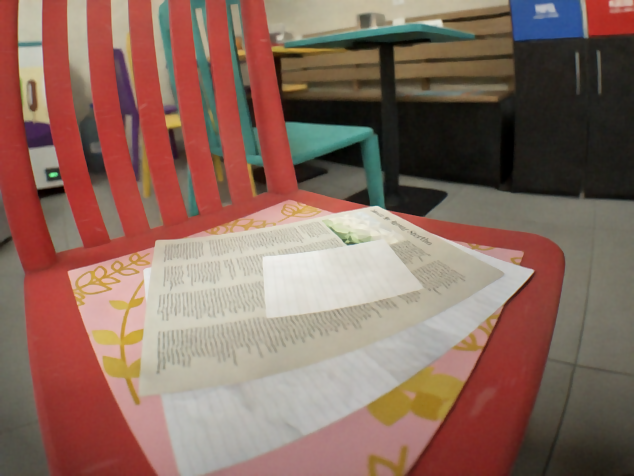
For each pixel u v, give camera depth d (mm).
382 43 1333
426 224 345
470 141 1493
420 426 98
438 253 272
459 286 216
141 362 134
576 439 223
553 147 1181
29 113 1266
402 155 1765
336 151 2102
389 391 125
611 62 995
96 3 343
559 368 380
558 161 1164
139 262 258
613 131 995
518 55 1279
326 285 239
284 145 497
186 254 284
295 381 136
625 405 238
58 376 103
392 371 140
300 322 192
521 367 123
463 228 321
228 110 465
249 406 115
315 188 1694
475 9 1754
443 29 1113
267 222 372
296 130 1039
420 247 288
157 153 369
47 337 131
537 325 154
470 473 67
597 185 1036
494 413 97
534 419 291
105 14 352
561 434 243
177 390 118
